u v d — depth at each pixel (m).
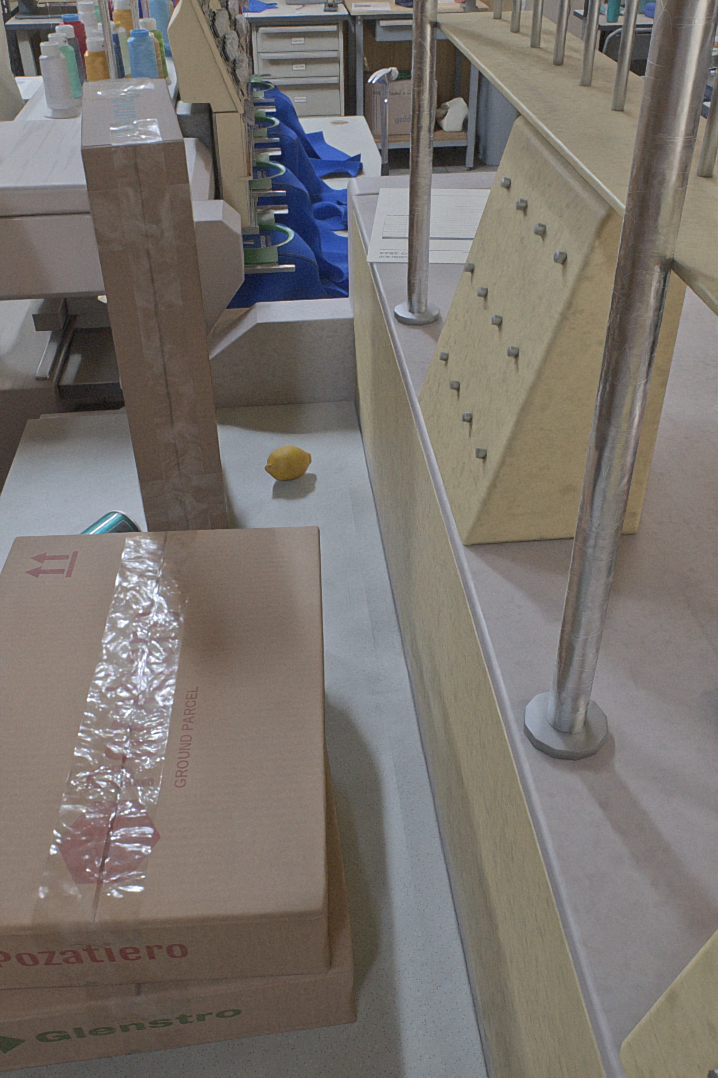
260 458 1.404
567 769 0.530
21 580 0.929
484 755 0.643
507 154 0.738
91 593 0.914
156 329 1.025
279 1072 0.713
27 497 1.330
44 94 1.942
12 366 1.676
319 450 1.420
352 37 5.918
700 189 0.456
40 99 1.907
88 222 1.436
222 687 0.813
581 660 0.506
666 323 0.600
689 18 0.327
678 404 0.857
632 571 0.668
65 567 0.945
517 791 0.550
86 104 1.048
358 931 0.803
